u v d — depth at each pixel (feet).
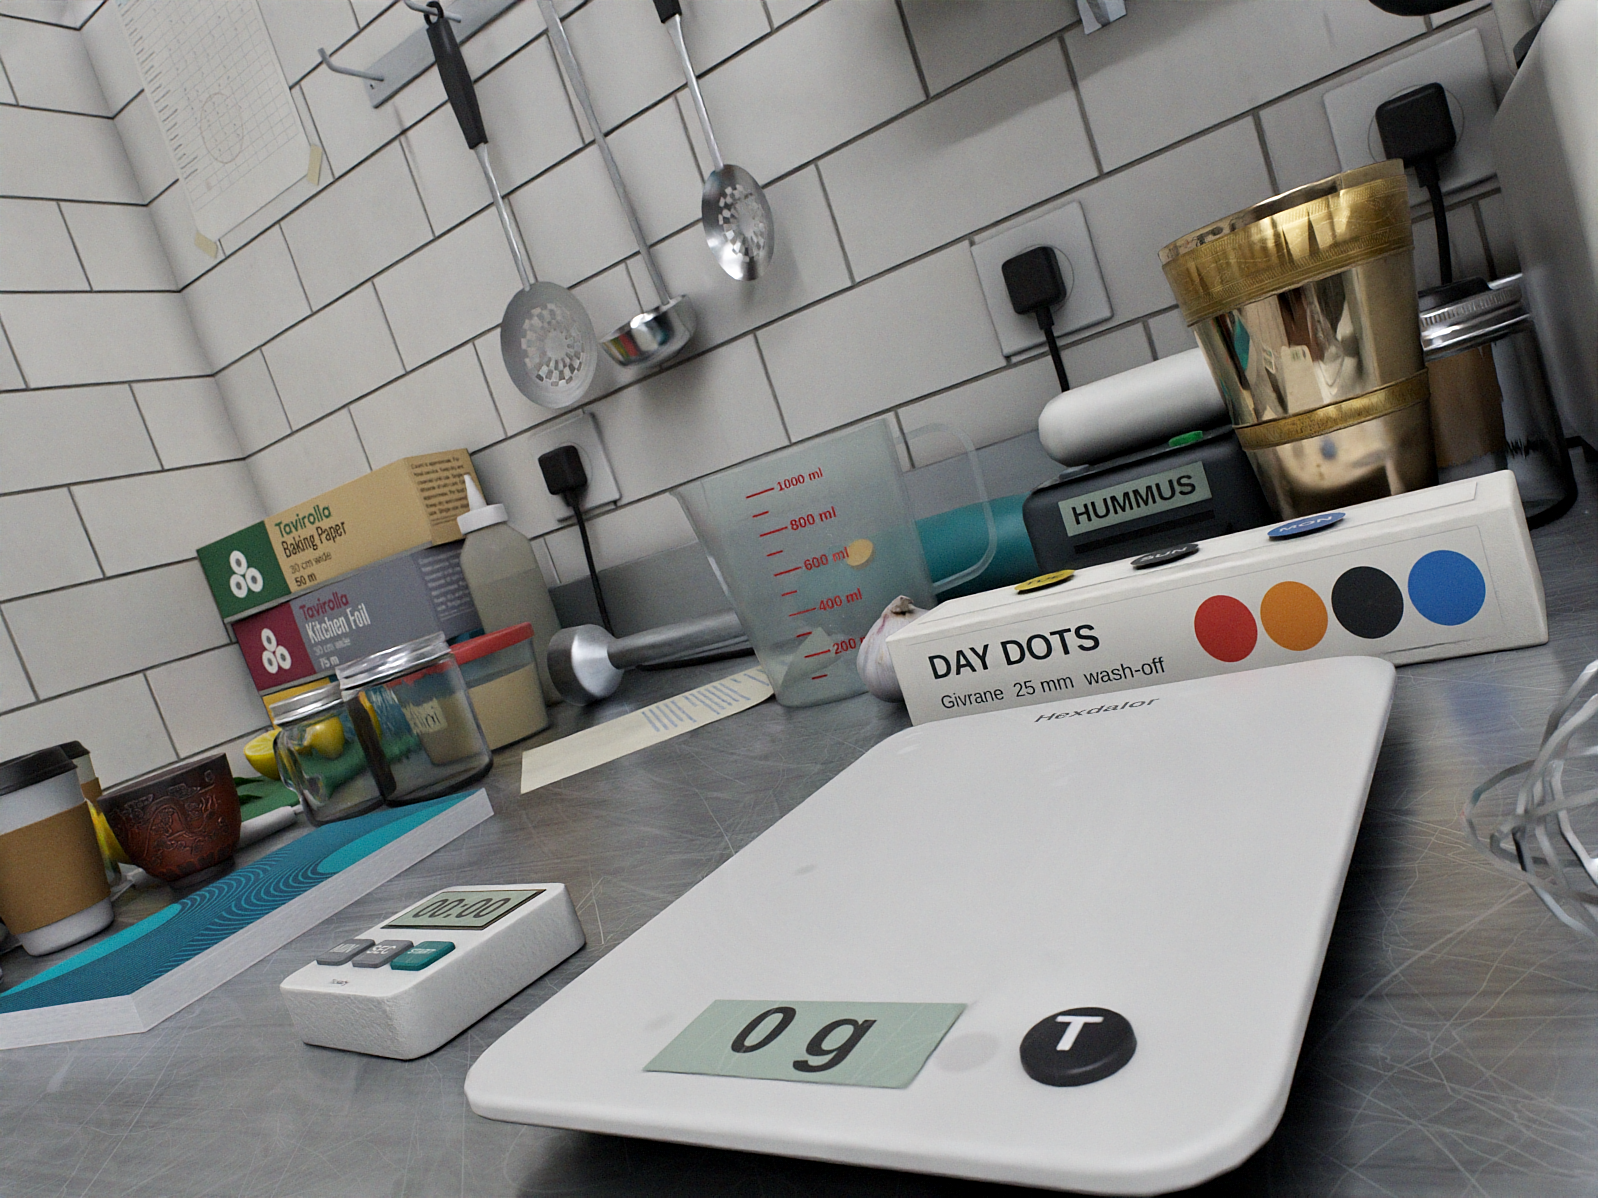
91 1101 1.138
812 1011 0.681
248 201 3.755
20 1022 1.420
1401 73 2.116
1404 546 1.091
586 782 1.923
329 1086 0.971
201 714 3.776
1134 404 1.866
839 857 0.943
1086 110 2.420
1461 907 0.668
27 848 1.950
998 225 2.582
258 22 3.522
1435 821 0.784
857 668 1.716
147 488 3.792
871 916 0.797
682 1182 0.654
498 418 3.472
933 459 2.803
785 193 2.810
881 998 0.671
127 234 3.935
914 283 2.707
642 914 1.146
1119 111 2.389
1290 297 1.282
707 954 0.828
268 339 3.891
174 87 3.786
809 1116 0.571
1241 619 1.196
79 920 2.004
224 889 1.774
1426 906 0.682
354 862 1.644
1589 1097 0.490
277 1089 1.004
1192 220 2.375
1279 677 1.031
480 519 3.157
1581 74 1.048
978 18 2.478
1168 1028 0.543
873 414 2.858
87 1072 1.238
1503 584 1.055
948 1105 0.540
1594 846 0.686
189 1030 1.267
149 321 3.931
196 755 3.738
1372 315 1.275
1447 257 2.109
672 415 3.151
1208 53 2.280
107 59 3.918
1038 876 0.770
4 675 3.309
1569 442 1.959
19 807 1.946
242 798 2.977
